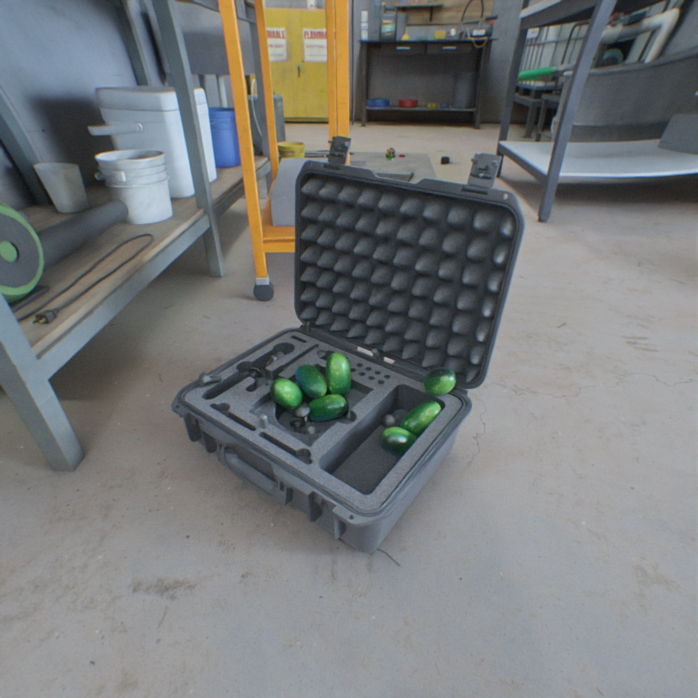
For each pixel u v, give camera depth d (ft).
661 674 2.045
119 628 2.141
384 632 2.122
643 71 9.467
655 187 9.473
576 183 9.825
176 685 1.954
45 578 2.353
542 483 2.871
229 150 6.799
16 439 3.184
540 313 4.774
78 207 4.894
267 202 5.877
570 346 4.233
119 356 4.063
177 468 2.966
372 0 16.893
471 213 2.577
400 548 2.490
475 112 17.395
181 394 2.906
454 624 2.152
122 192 4.373
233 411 2.778
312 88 17.335
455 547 2.496
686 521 2.648
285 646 2.070
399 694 1.917
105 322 3.262
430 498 2.772
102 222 3.923
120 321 4.597
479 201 2.451
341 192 2.947
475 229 2.499
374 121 18.945
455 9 16.835
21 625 2.194
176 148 5.096
